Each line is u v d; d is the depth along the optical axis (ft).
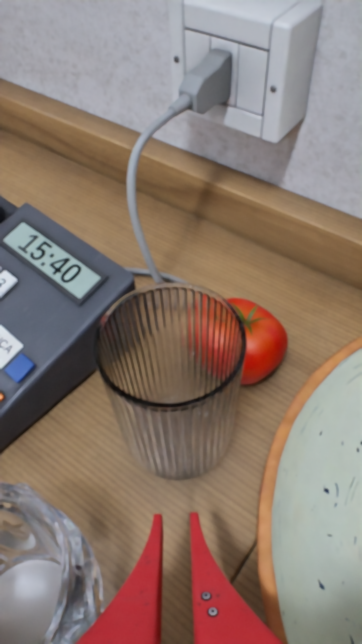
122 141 1.650
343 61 1.134
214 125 1.479
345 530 0.970
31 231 1.320
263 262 1.513
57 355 1.131
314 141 1.313
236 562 1.004
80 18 1.519
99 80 1.645
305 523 0.931
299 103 1.210
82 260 1.239
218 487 1.098
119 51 1.512
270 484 0.881
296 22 1.017
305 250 1.453
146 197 1.725
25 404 1.128
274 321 1.169
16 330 1.181
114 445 1.168
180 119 1.544
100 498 1.094
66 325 1.162
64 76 1.736
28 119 1.864
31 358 1.136
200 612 0.571
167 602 0.965
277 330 1.159
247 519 1.054
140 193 1.740
